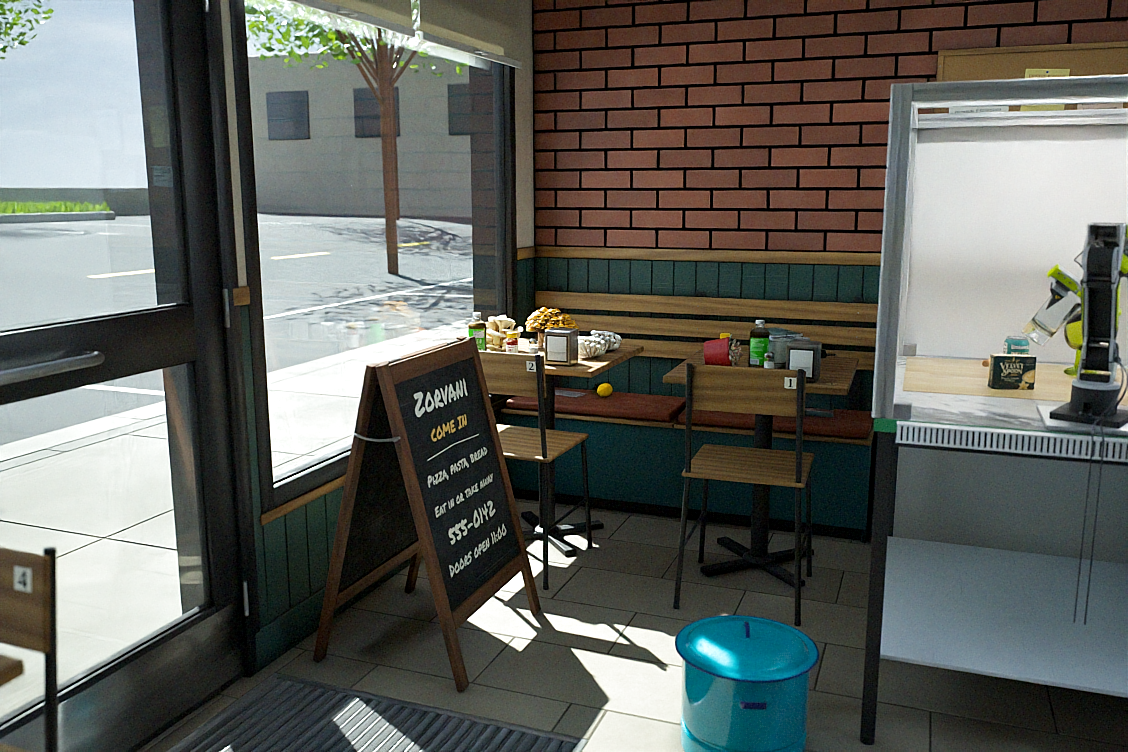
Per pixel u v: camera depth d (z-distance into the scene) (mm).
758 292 4088
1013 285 2931
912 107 2097
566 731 2427
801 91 3891
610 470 4036
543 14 4219
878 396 2203
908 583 2771
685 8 3995
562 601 3195
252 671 2703
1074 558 2958
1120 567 2886
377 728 2442
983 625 2503
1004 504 3275
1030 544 3267
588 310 4384
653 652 2843
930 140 2942
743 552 3563
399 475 2914
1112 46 3458
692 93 4044
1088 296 2085
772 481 2998
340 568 2725
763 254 4045
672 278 4213
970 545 3339
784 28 3868
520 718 2487
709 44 3985
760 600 3201
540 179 4357
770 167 3986
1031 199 2873
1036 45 3544
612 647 2877
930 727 2446
